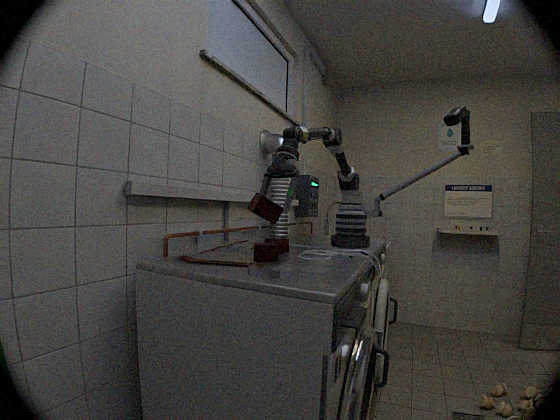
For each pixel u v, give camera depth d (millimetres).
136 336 832
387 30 1954
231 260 843
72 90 629
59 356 614
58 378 605
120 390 771
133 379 816
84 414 658
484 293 2478
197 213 1078
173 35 921
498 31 1762
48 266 600
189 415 693
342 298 590
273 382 587
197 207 1078
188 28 982
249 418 614
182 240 1009
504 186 2408
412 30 1922
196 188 1015
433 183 2673
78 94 644
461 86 2549
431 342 2324
